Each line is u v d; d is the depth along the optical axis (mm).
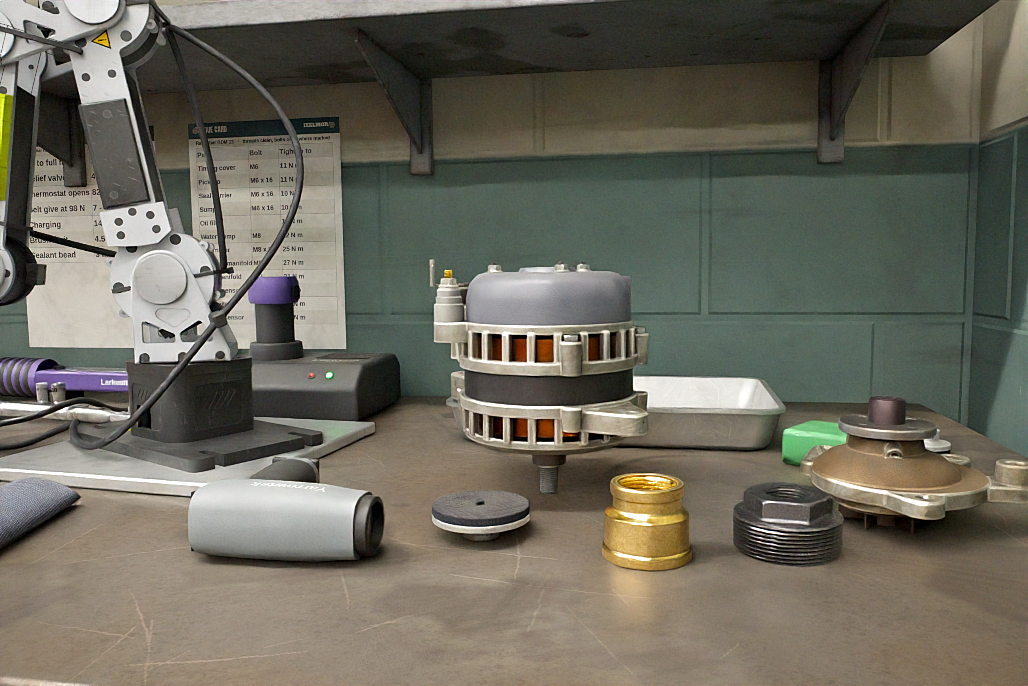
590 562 443
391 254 1020
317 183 1025
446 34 791
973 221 908
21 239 688
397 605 389
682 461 669
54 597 400
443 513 469
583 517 523
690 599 392
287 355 896
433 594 402
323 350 1047
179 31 708
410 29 773
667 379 894
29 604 392
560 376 515
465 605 388
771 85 926
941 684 308
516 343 523
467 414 563
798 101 923
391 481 616
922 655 331
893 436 476
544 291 513
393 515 531
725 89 935
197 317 670
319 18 740
